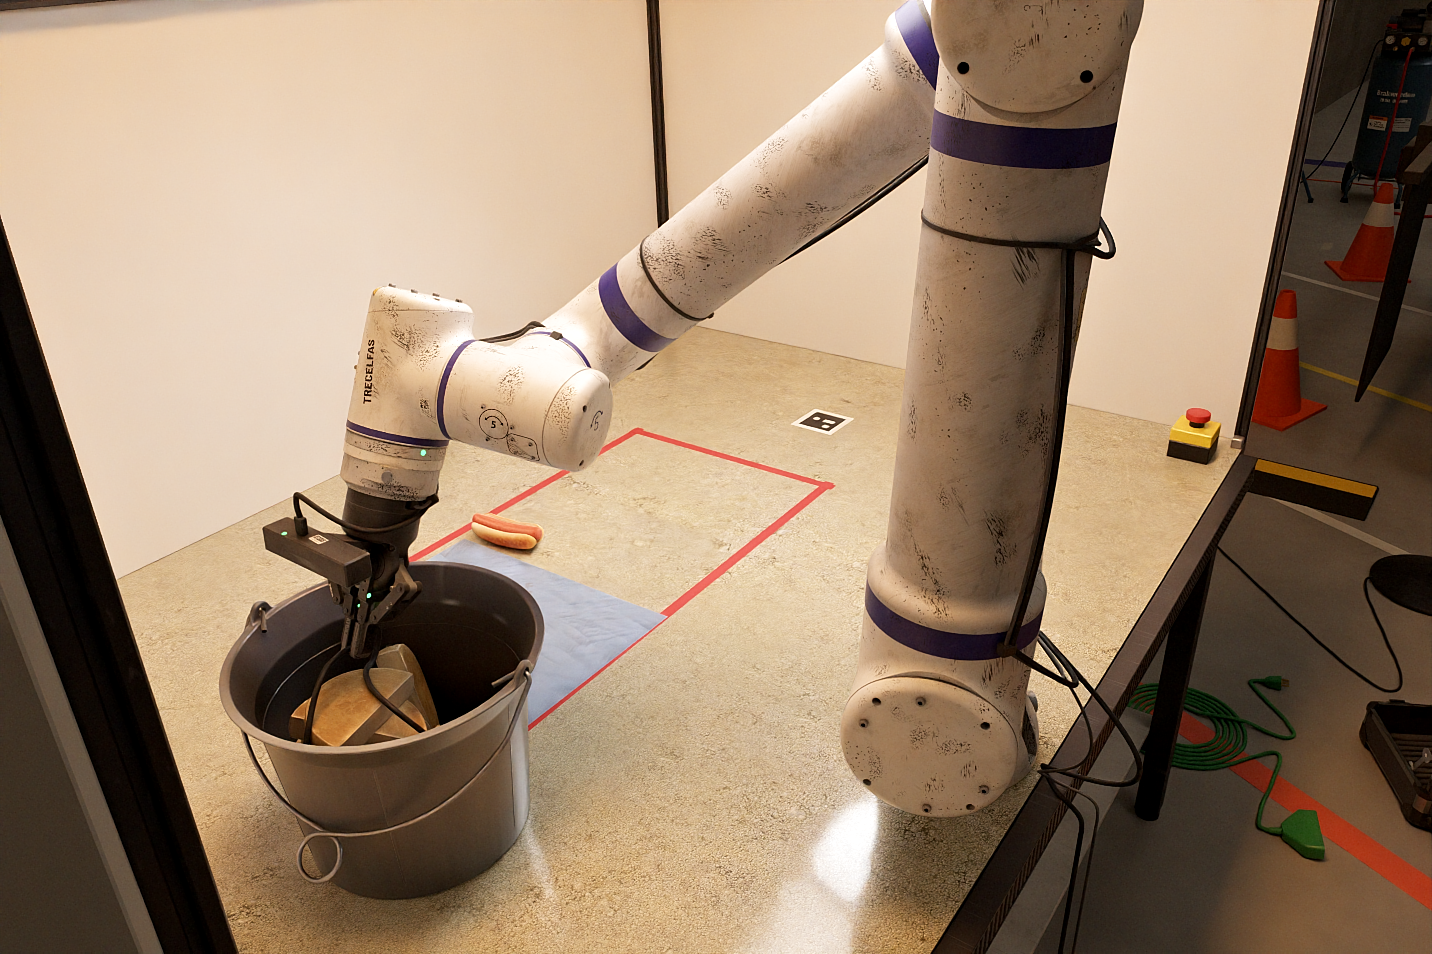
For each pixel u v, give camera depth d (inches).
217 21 61.79
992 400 32.78
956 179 30.73
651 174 96.74
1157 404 79.59
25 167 55.48
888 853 44.33
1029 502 34.83
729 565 64.36
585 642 57.91
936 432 34.06
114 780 11.35
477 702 49.62
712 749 50.22
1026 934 70.60
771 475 74.50
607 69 88.92
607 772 49.07
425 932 41.50
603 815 46.71
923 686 37.09
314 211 69.97
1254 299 72.95
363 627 43.35
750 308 97.69
